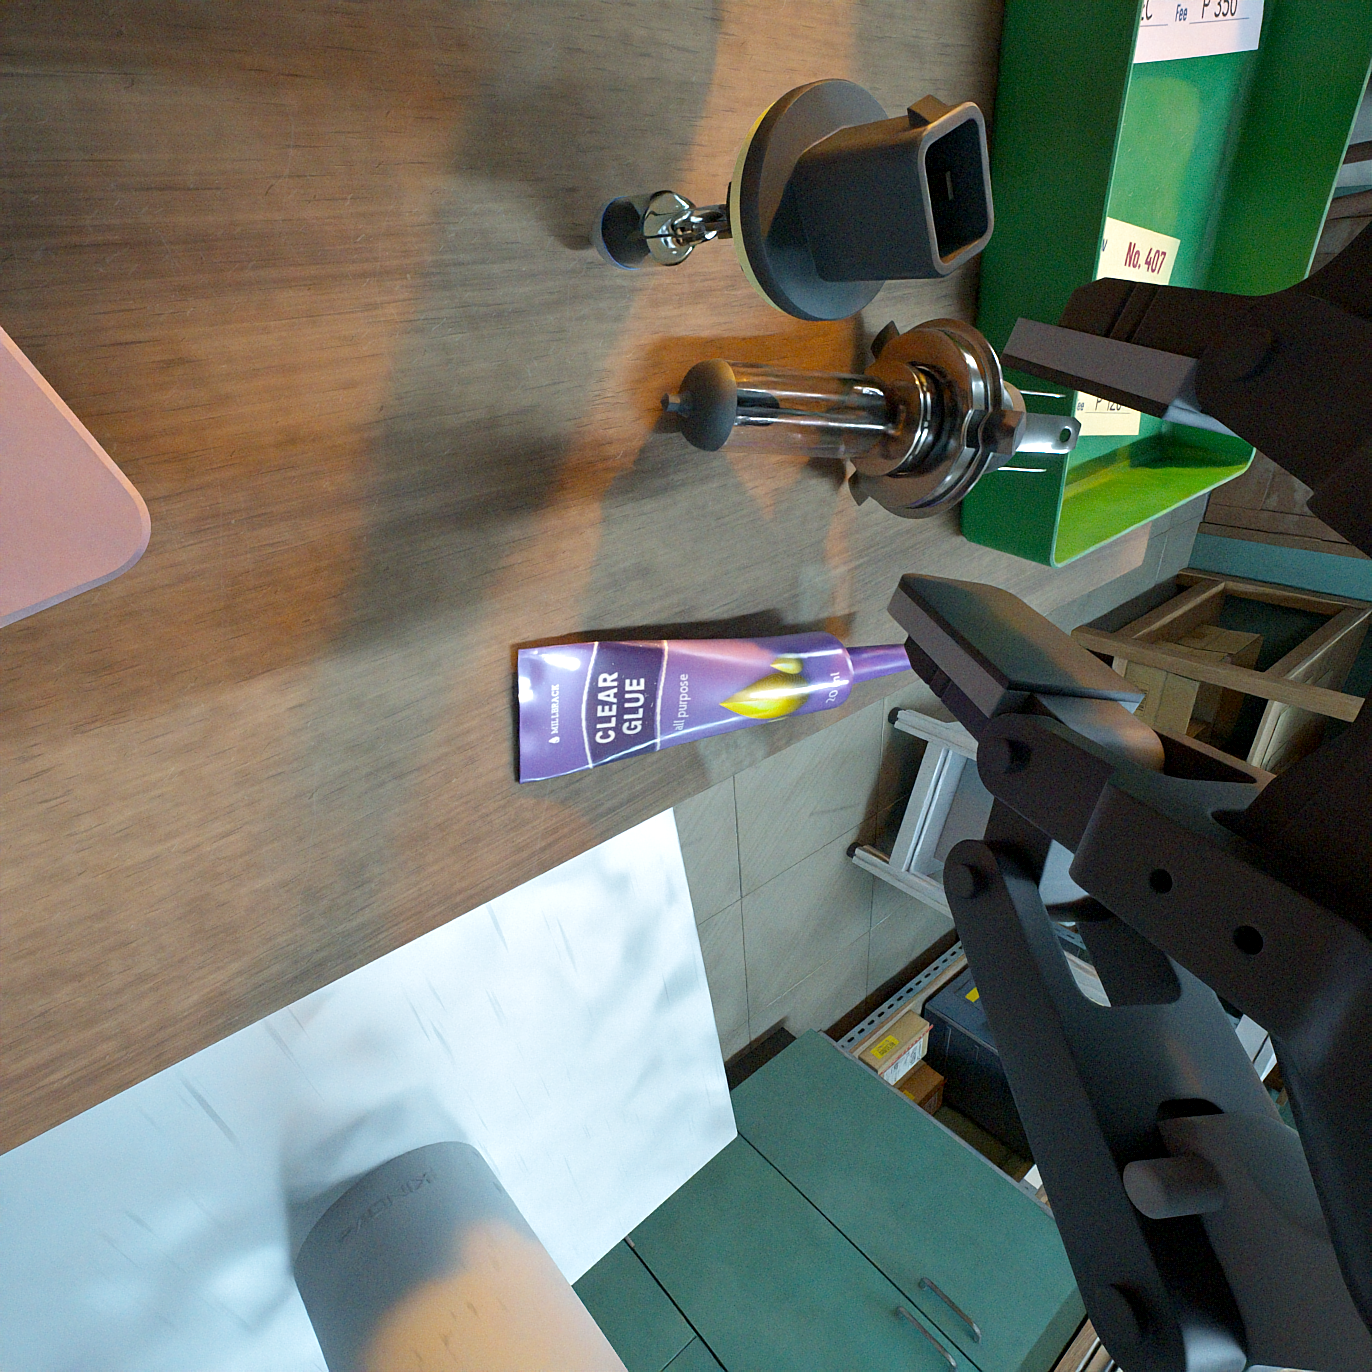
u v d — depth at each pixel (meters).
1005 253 0.186
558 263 0.129
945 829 1.701
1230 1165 0.079
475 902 0.168
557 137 0.122
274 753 0.130
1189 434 0.283
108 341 0.098
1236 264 0.253
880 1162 1.556
